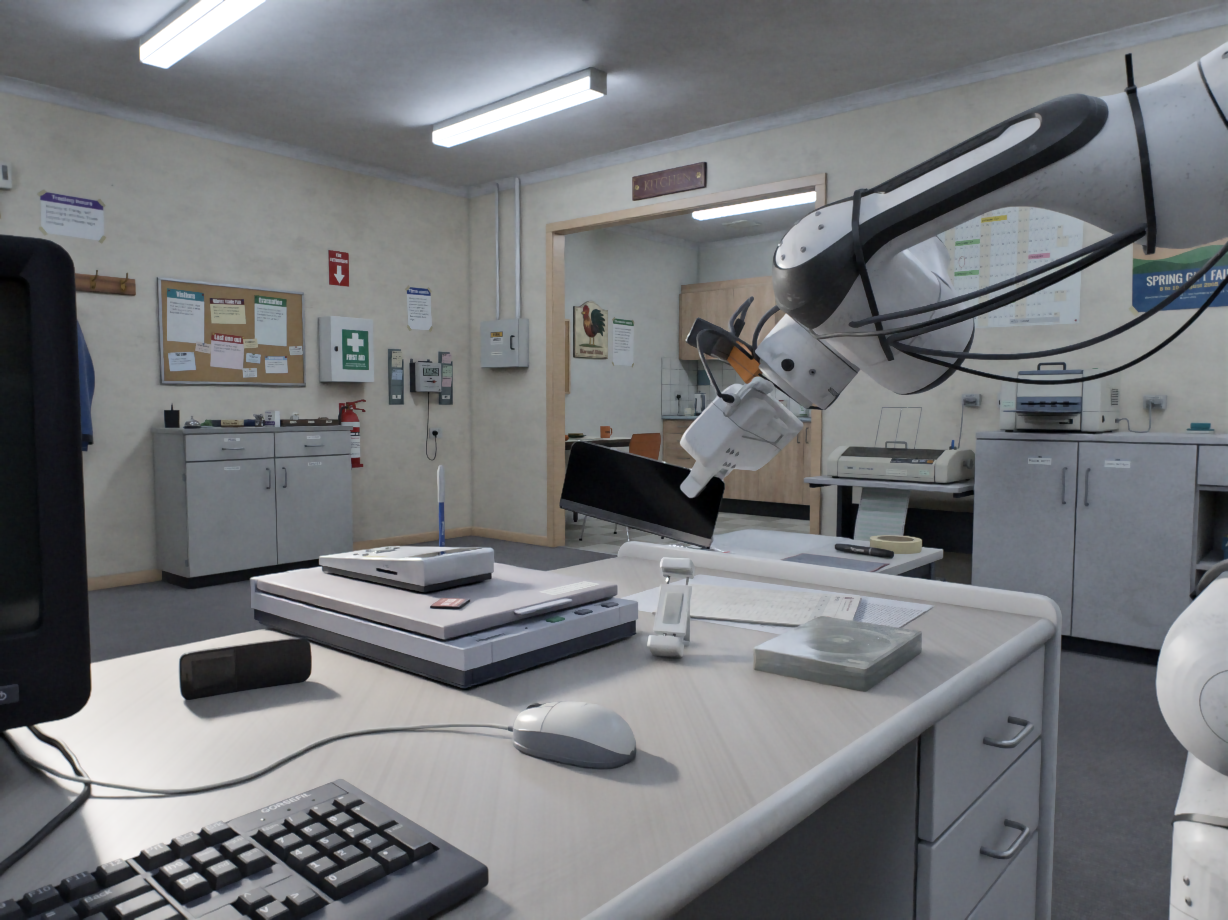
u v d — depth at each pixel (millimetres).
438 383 6378
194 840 561
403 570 1138
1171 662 490
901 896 995
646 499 891
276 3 3561
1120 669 3400
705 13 3647
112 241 4810
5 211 4429
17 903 500
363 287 6013
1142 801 2271
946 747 989
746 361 850
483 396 6675
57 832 639
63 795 700
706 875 607
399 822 607
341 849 562
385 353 6171
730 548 1896
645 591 1458
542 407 6272
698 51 4041
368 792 706
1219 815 552
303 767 754
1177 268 3746
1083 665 3452
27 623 701
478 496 6773
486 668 971
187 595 4683
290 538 5227
